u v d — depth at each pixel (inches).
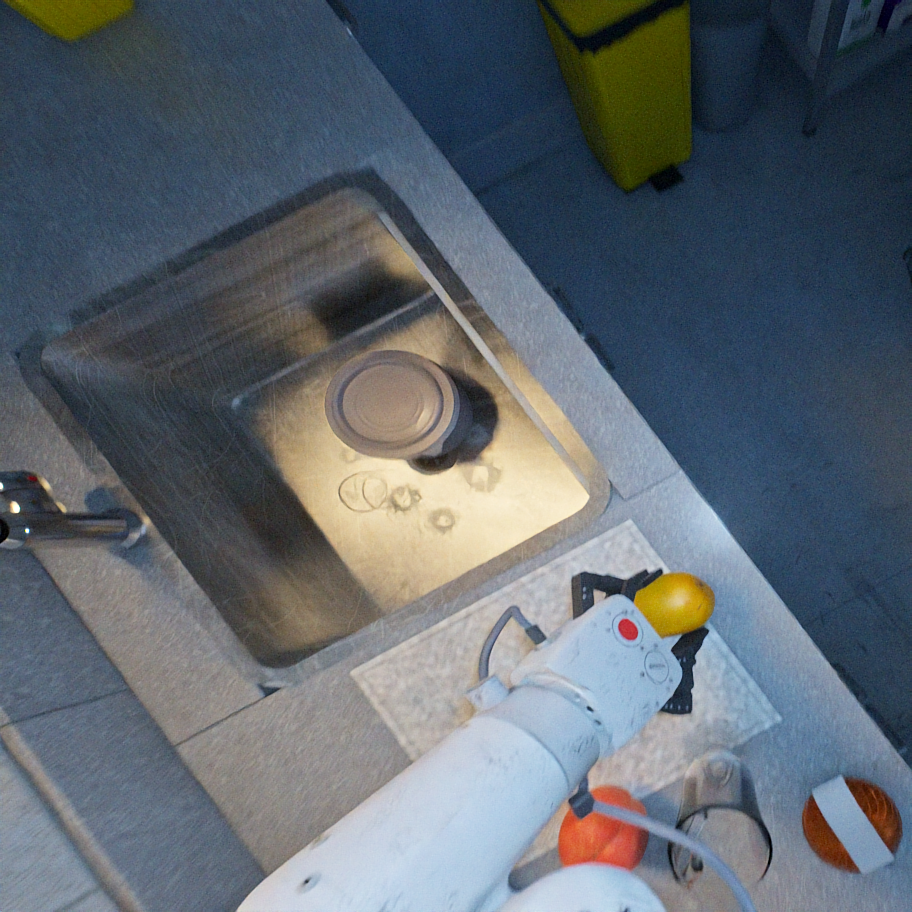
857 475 53.95
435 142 48.20
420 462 25.66
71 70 18.55
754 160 54.96
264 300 21.29
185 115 18.54
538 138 53.38
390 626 17.95
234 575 19.60
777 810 17.92
